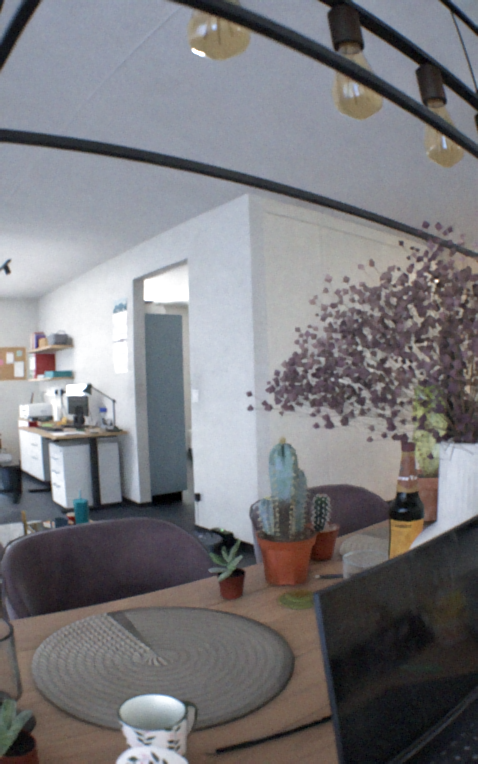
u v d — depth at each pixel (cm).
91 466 467.9
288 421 354.2
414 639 43.0
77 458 464.7
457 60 158.5
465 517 69.9
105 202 337.5
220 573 92.0
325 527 113.0
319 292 374.4
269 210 346.5
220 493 369.9
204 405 382.1
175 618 81.4
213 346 371.0
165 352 495.3
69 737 46.3
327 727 49.0
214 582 99.0
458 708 45.0
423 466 133.3
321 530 111.1
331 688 36.1
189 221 392.0
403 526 88.3
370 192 329.3
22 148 235.5
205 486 384.6
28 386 702.4
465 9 123.2
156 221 391.0
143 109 211.1
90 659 65.6
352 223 400.6
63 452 456.5
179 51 164.9
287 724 50.4
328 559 109.4
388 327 69.6
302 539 95.0
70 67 167.1
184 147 257.5
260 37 156.8
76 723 49.3
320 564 106.8
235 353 351.4
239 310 346.5
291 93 200.6
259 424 338.6
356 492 172.6
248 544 344.5
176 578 131.9
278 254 350.6
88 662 64.6
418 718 41.0
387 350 59.7
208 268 373.3
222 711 53.3
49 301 668.9
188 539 134.0
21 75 165.9
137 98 200.1
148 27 146.9
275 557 95.6
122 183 304.6
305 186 321.8
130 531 133.9
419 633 43.6
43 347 597.2
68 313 607.3
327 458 377.8
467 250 89.9
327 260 380.7
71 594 118.5
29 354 703.4
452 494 71.3
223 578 86.4
